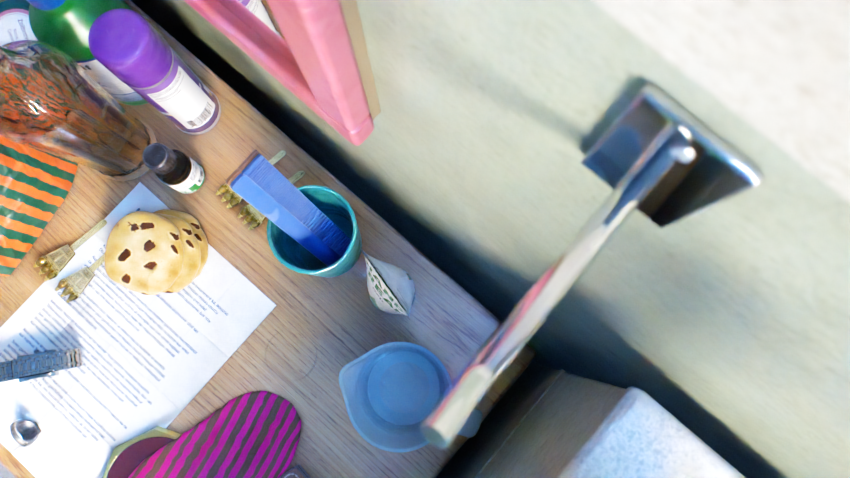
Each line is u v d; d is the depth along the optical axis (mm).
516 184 286
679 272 229
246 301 614
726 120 136
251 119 642
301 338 609
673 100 144
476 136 270
